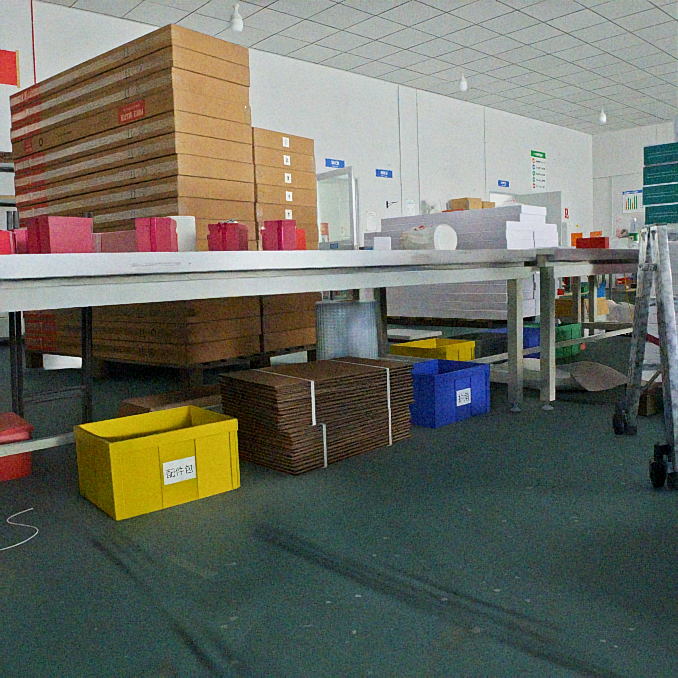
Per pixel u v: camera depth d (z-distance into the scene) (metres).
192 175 3.640
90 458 1.847
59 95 4.240
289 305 4.331
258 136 4.059
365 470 2.107
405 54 9.036
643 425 2.528
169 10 7.168
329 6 7.261
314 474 2.084
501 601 1.242
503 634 1.127
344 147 9.819
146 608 1.260
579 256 2.884
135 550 1.536
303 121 9.255
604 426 2.540
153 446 1.776
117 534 1.636
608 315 6.307
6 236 1.624
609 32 8.278
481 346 3.756
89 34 7.106
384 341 3.615
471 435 2.491
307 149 4.443
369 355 3.222
